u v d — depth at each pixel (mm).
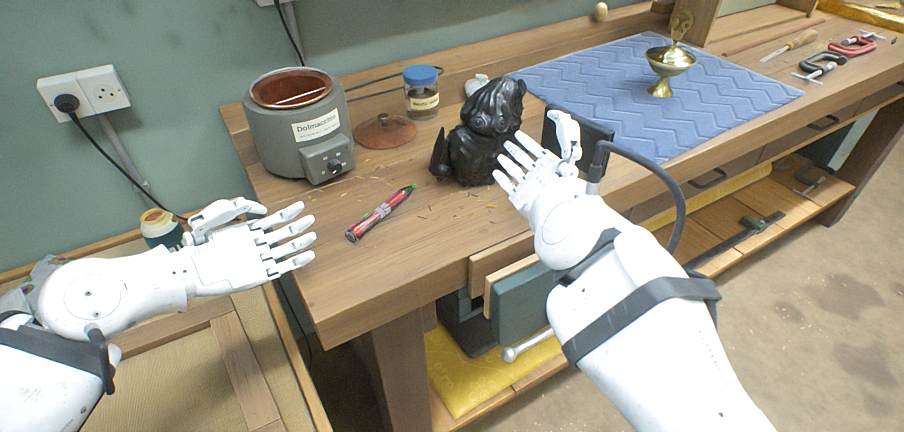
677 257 1531
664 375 312
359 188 779
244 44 957
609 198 776
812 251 1853
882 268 1784
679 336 314
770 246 1875
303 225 569
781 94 1000
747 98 988
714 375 306
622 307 336
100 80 832
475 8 1186
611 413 1375
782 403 1392
